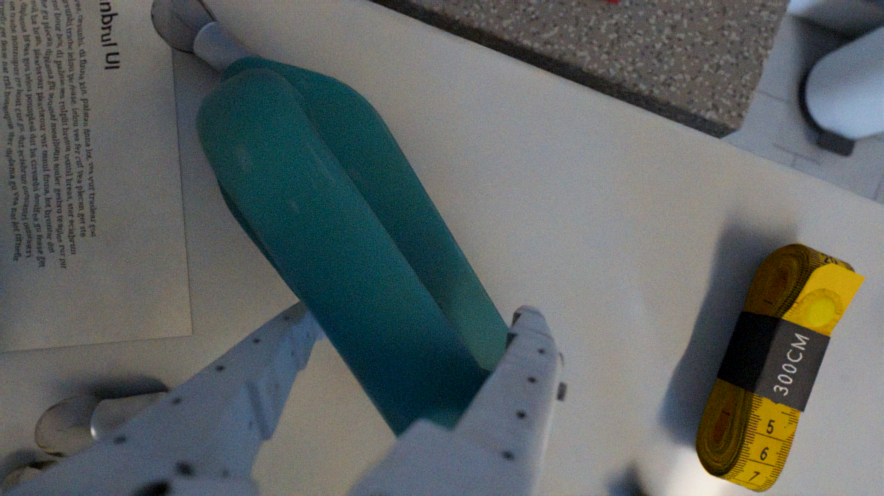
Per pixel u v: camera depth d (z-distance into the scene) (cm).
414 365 9.6
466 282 14.4
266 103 9.9
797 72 116.3
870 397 18.0
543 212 18.1
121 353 18.0
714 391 17.8
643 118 18.2
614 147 18.2
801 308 15.6
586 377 18.0
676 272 18.1
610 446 17.9
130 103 18.2
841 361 18.0
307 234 9.6
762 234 18.1
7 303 17.9
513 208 18.1
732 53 24.4
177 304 18.0
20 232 17.9
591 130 18.2
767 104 116.1
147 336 17.9
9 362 18.0
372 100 18.2
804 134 115.9
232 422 7.7
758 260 18.1
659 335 18.0
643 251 18.1
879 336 18.1
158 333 18.0
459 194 18.2
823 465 17.9
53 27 18.1
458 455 5.5
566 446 17.9
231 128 9.8
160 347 18.0
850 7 107.6
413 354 9.6
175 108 18.2
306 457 17.9
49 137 18.1
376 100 18.2
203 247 18.1
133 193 18.1
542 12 24.4
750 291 17.9
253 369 8.6
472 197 18.2
